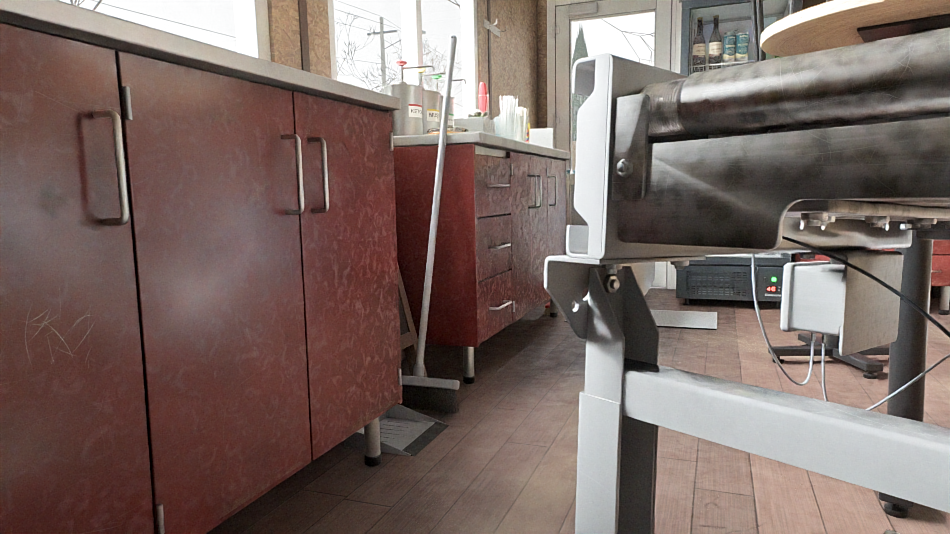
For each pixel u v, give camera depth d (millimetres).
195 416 1041
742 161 543
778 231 523
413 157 2314
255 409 1174
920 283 1498
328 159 1373
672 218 594
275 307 1219
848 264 720
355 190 1476
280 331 1234
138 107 929
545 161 3145
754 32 2670
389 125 1621
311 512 1453
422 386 2060
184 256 1012
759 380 2366
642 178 610
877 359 2625
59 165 823
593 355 742
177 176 996
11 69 769
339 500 1505
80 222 850
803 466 577
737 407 619
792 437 583
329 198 1379
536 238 3021
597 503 740
